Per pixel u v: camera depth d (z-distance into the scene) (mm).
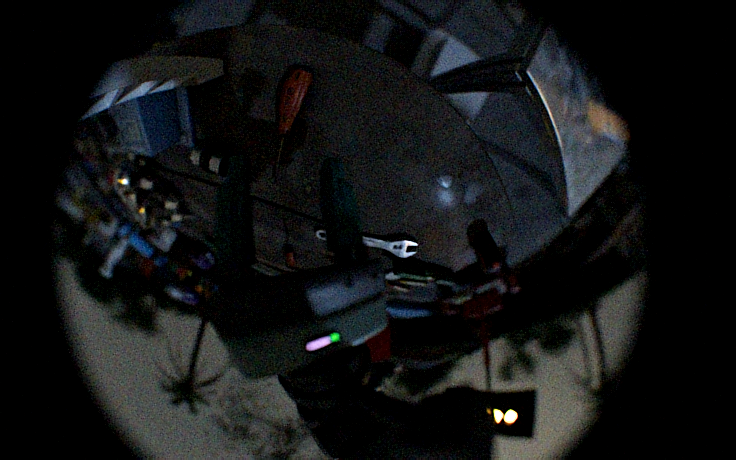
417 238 245
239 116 86
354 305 69
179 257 399
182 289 235
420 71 254
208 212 219
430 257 295
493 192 134
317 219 239
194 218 237
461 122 81
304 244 294
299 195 190
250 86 60
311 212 217
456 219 193
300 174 161
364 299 73
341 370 51
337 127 112
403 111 90
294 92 66
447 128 92
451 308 2208
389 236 249
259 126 102
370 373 63
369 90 78
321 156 141
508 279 1213
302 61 51
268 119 98
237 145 116
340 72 63
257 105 81
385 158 137
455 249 260
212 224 256
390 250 264
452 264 314
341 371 51
